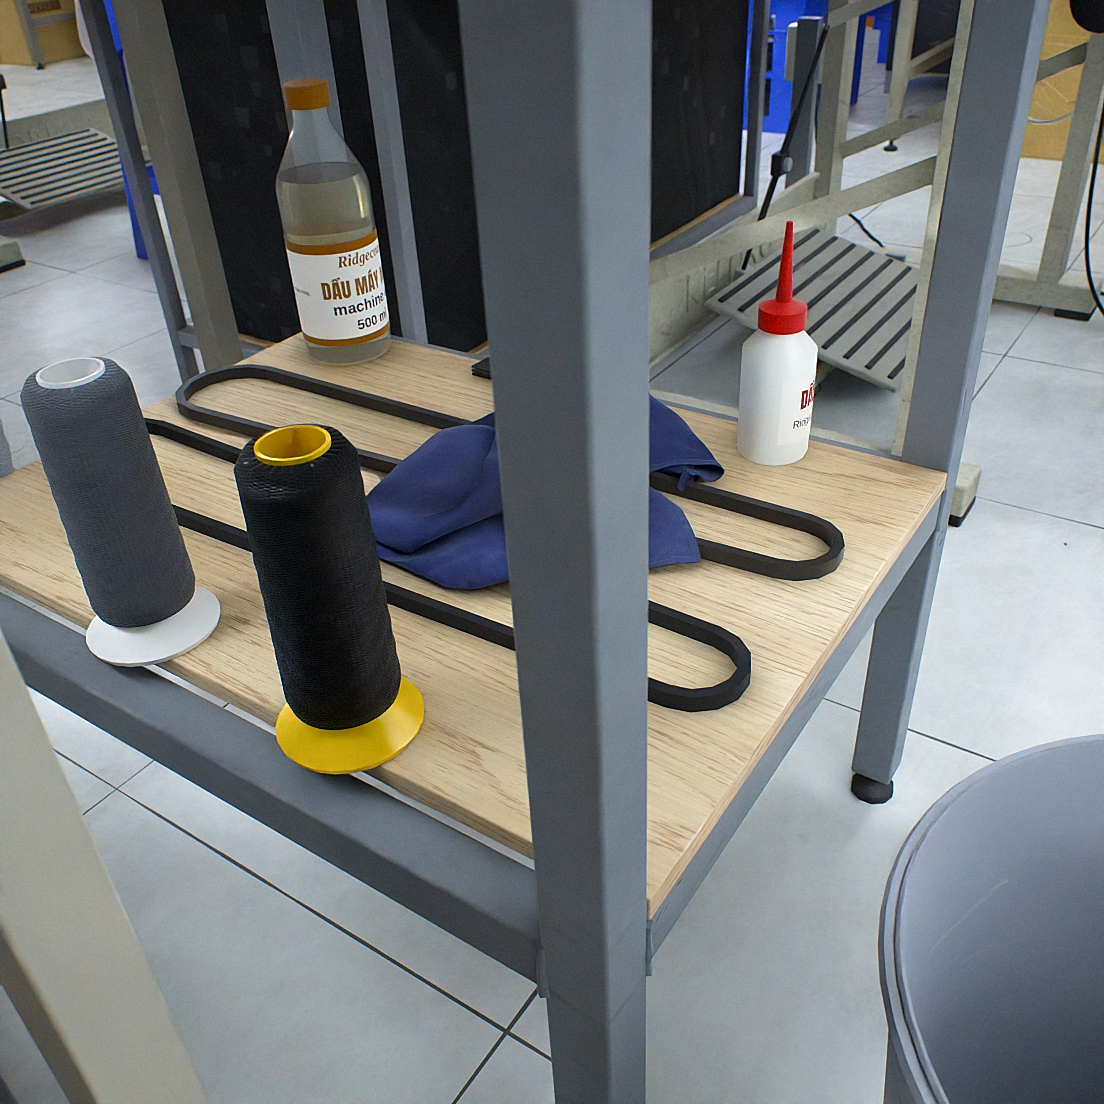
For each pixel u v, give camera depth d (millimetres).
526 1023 675
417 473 622
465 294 1239
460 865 425
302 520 390
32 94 3590
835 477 639
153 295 1852
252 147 1179
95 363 476
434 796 443
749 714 471
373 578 426
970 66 523
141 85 905
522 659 310
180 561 520
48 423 455
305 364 820
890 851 773
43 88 3678
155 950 734
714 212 1716
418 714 474
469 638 526
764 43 1649
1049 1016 534
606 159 223
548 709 315
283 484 383
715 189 1702
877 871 759
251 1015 689
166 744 503
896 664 732
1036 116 2258
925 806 807
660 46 1440
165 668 533
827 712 898
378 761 454
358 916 749
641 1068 446
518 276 240
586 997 391
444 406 746
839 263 1510
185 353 1420
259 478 385
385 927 740
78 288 1902
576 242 226
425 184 1127
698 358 1516
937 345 603
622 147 227
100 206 2357
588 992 388
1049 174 2201
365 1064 657
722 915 735
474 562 552
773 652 506
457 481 607
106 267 1995
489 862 425
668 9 1431
